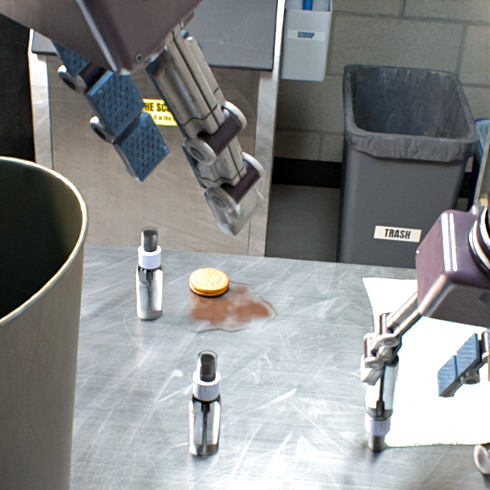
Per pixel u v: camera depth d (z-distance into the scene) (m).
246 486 0.844
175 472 0.854
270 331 1.038
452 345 1.033
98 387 0.946
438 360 1.009
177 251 1.166
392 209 2.313
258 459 0.873
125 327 1.031
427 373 0.990
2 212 0.722
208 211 2.316
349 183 2.296
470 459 0.887
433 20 2.914
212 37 2.096
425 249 0.677
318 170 3.201
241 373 0.976
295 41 2.337
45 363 0.598
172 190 2.292
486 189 2.188
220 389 0.953
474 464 0.882
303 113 3.100
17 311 0.547
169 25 0.361
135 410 0.920
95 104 0.467
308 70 2.374
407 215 2.319
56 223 0.701
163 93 0.395
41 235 0.716
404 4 2.893
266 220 2.319
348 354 1.011
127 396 0.937
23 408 0.593
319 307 1.081
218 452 0.878
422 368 0.996
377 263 2.405
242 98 2.156
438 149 2.196
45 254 0.719
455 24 2.916
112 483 0.839
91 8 0.330
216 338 1.023
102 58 0.354
